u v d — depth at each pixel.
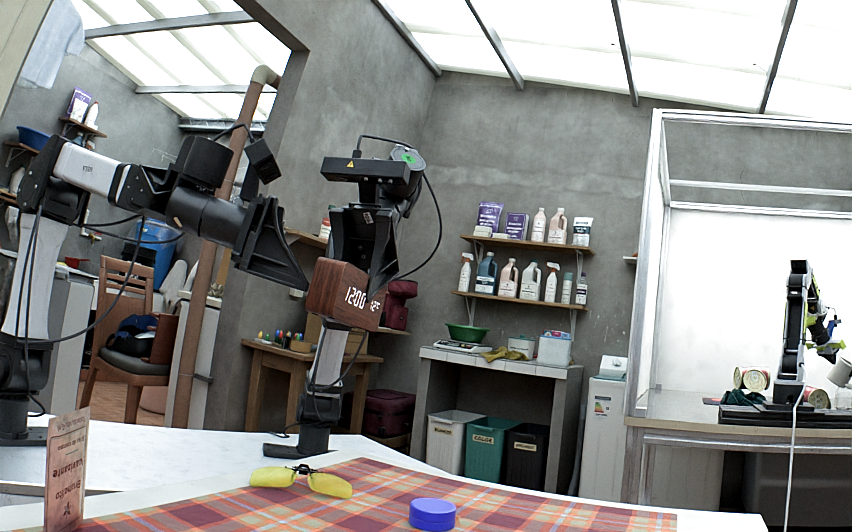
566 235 3.629
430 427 2.910
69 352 1.475
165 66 3.460
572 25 3.308
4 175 2.488
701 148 3.860
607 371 3.224
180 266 3.745
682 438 1.459
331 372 0.913
